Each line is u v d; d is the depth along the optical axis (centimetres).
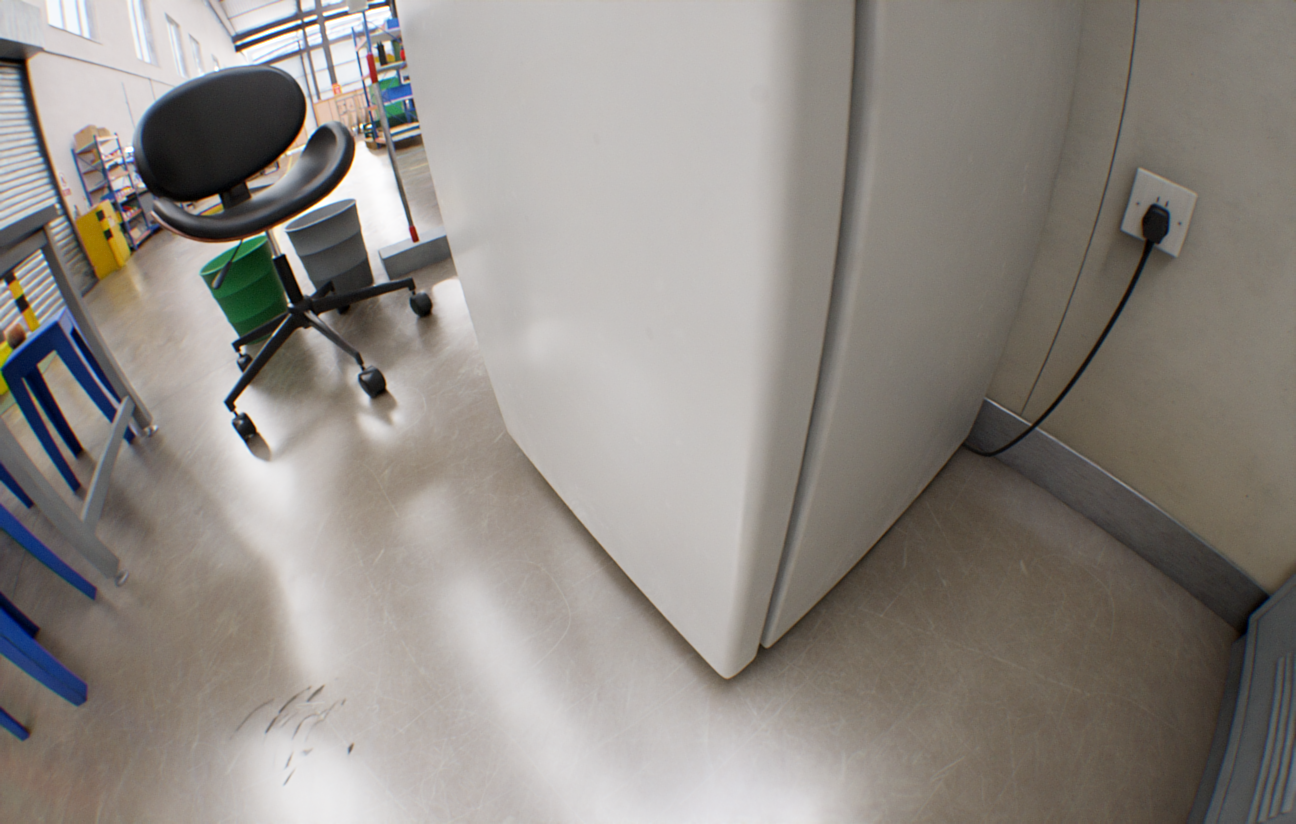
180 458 89.3
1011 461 73.6
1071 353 58.1
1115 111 37.6
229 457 88.6
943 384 45.5
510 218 38.3
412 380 105.2
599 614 61.5
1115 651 46.1
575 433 49.9
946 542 64.9
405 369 108.9
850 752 45.2
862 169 19.6
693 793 43.7
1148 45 29.1
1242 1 15.0
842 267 23.2
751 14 13.2
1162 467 50.0
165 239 407.8
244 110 85.9
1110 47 33.4
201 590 61.8
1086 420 59.5
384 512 76.0
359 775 43.5
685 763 46.4
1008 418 71.2
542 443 64.2
